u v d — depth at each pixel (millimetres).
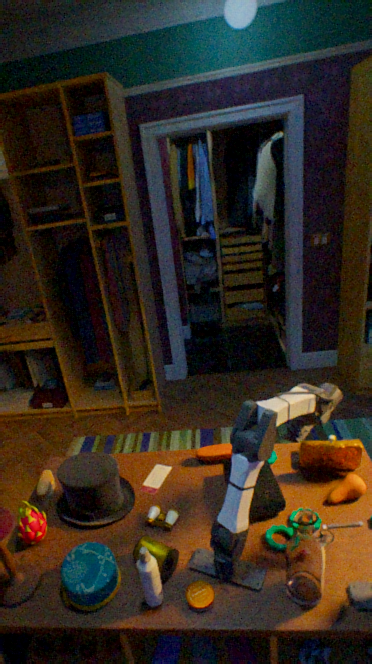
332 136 3018
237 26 2428
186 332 4866
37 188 3239
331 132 3007
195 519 1306
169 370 4017
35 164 3148
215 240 4725
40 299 3823
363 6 2678
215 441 3096
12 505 2812
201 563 1150
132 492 1447
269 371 3918
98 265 3046
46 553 1273
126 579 1152
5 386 3824
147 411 3617
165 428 3350
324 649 1161
